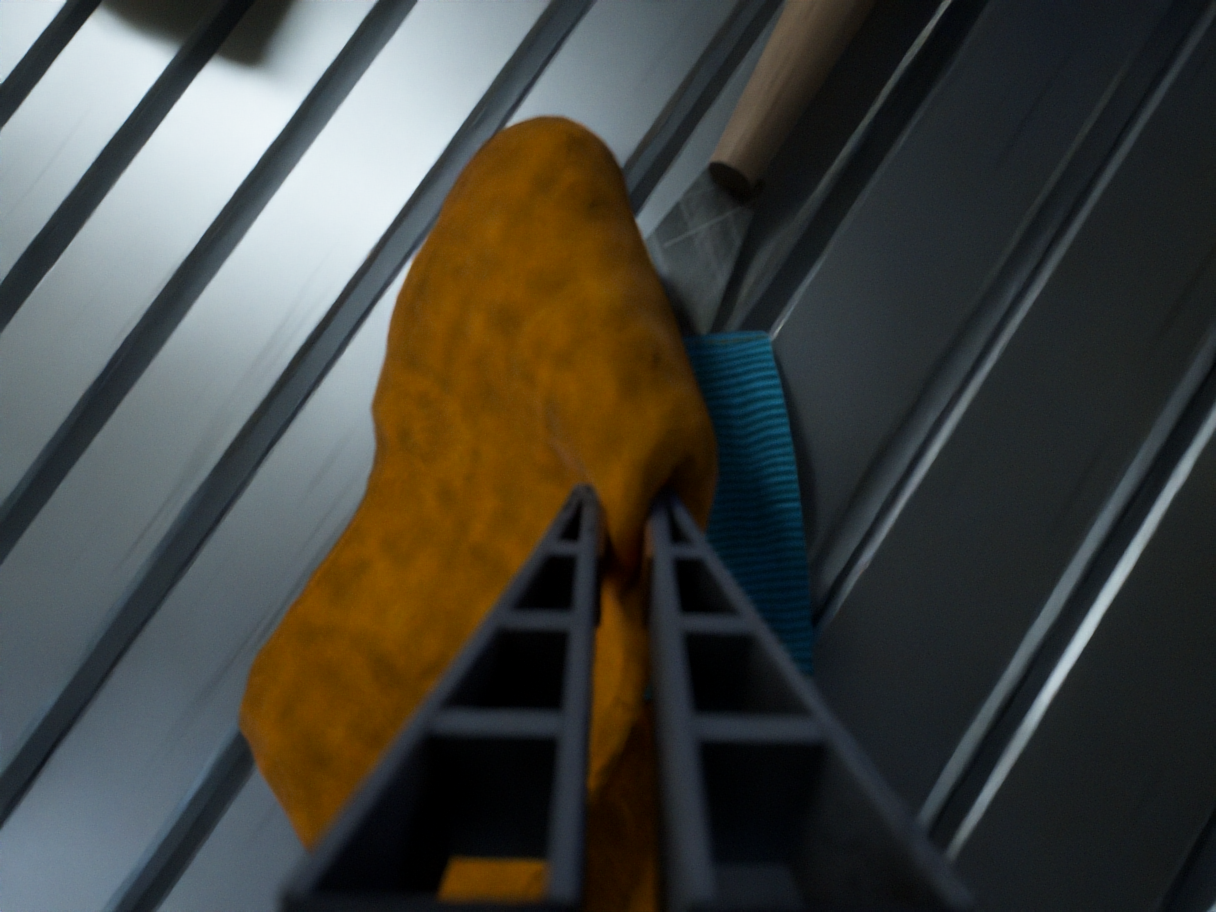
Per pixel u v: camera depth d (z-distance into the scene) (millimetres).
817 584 159
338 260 176
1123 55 159
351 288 176
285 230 180
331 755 133
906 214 159
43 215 190
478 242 128
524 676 82
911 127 162
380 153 180
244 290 178
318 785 132
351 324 183
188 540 176
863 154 175
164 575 175
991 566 144
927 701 141
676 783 59
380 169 179
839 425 153
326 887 51
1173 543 140
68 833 160
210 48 200
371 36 191
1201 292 148
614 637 120
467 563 130
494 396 125
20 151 195
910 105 176
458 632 129
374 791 57
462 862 124
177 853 168
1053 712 138
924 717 141
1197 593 138
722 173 156
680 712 66
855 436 152
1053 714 138
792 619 141
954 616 143
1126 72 159
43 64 205
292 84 187
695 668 81
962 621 143
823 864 68
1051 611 152
